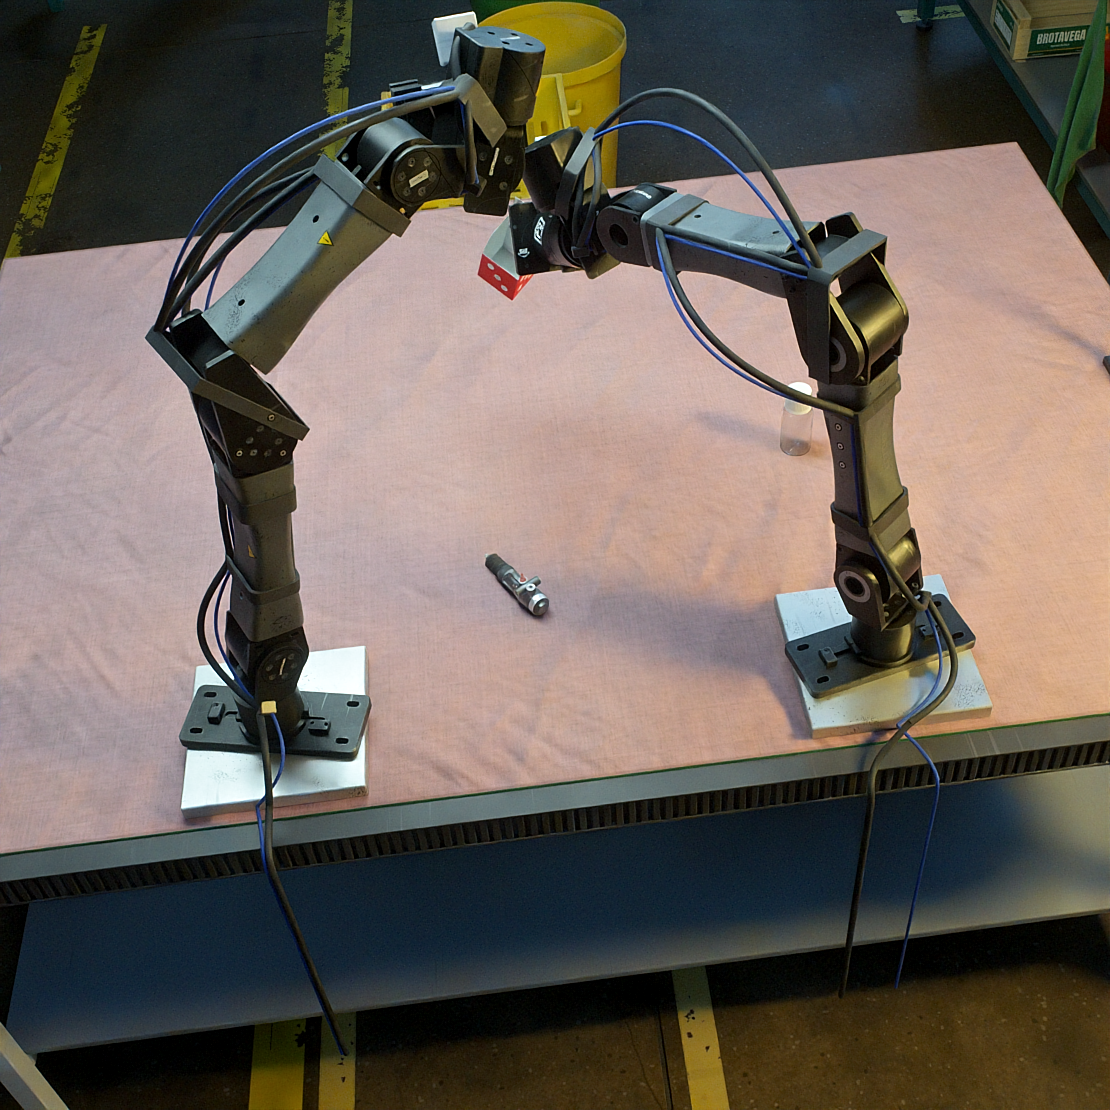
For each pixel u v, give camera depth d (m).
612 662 1.490
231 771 1.400
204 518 1.688
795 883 1.833
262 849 1.333
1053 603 1.507
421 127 1.219
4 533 1.692
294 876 1.890
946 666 1.433
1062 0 3.366
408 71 3.965
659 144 3.598
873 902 1.806
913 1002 1.949
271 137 3.754
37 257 2.113
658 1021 1.958
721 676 1.467
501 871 1.874
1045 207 2.031
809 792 1.400
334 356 1.894
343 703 1.438
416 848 1.396
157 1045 1.978
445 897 1.852
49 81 4.067
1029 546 1.567
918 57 3.828
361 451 1.754
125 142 3.787
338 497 1.698
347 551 1.633
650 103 3.748
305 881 1.883
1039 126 3.136
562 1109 1.877
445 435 1.765
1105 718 1.402
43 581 1.631
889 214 2.044
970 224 2.013
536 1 3.354
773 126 3.623
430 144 1.101
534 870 1.872
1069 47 3.244
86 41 4.235
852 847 1.865
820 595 1.512
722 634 1.507
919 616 1.469
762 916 1.803
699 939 1.786
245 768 1.402
